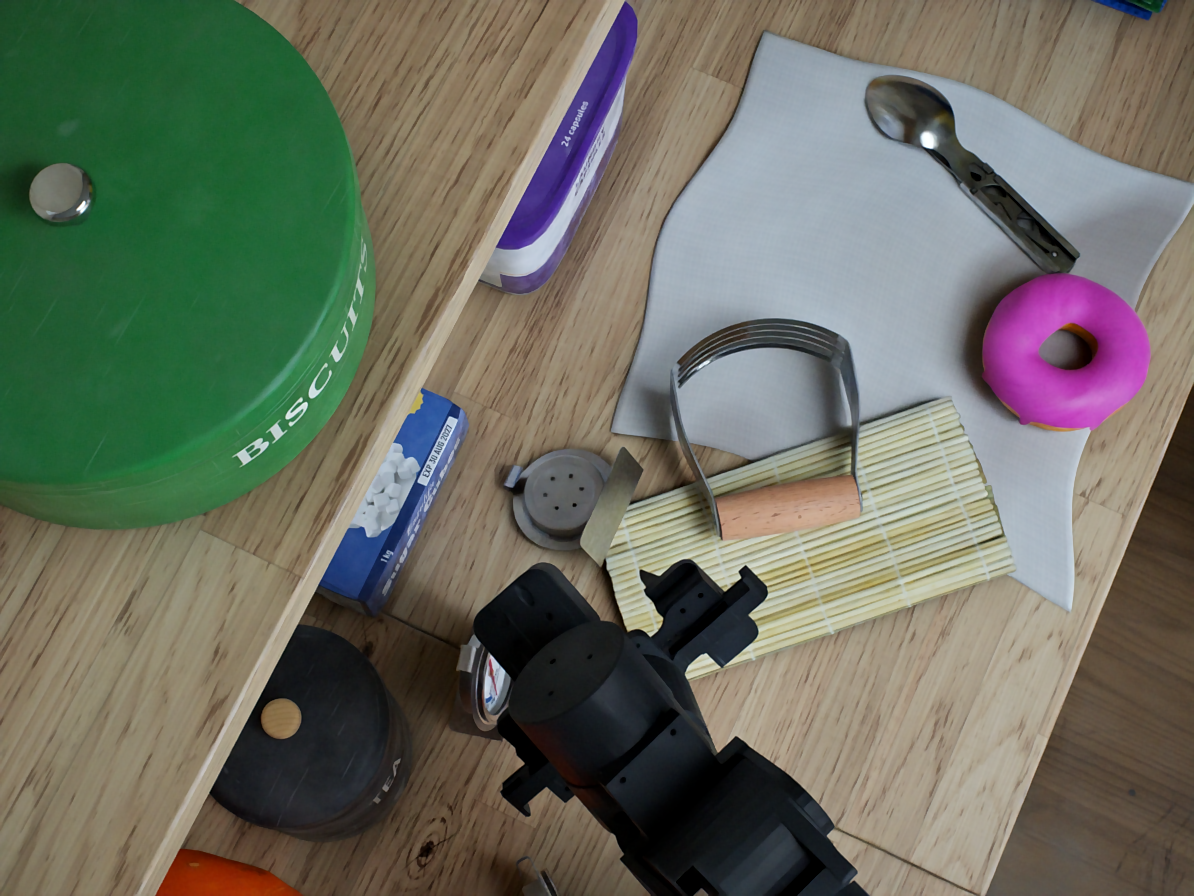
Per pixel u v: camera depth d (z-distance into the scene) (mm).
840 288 1207
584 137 1114
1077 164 1227
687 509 1158
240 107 600
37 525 637
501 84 681
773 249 1216
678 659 922
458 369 1199
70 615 628
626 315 1206
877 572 1142
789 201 1225
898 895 1097
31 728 617
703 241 1219
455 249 662
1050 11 1262
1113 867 1970
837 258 1213
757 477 1161
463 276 660
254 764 984
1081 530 1158
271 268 583
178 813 608
